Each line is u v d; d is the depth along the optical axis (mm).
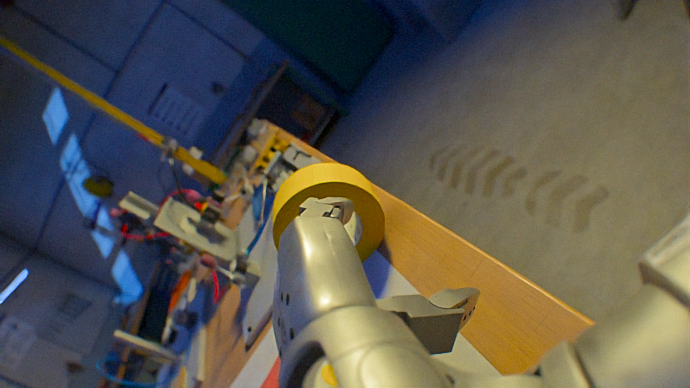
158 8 2984
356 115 3241
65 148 3136
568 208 1063
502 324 225
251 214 940
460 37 2318
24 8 2503
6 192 3001
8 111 2769
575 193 1065
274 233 357
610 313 75
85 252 3558
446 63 2295
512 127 1473
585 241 960
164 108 3398
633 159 929
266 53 3585
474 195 1472
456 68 2147
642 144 919
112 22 2915
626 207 890
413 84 2560
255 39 3493
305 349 109
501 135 1509
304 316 128
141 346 752
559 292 955
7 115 2777
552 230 1078
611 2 1134
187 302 1043
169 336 950
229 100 3565
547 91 1387
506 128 1503
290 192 344
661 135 870
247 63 3553
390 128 2497
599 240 922
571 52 1359
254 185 1099
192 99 3477
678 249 61
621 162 962
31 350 2311
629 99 1020
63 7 2669
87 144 3216
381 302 161
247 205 1099
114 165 3395
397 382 83
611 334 67
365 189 347
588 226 973
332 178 340
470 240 1365
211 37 3328
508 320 223
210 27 3288
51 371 2304
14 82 2706
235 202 1311
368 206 358
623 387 55
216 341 693
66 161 3181
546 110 1345
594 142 1082
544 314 204
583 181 1058
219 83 3465
